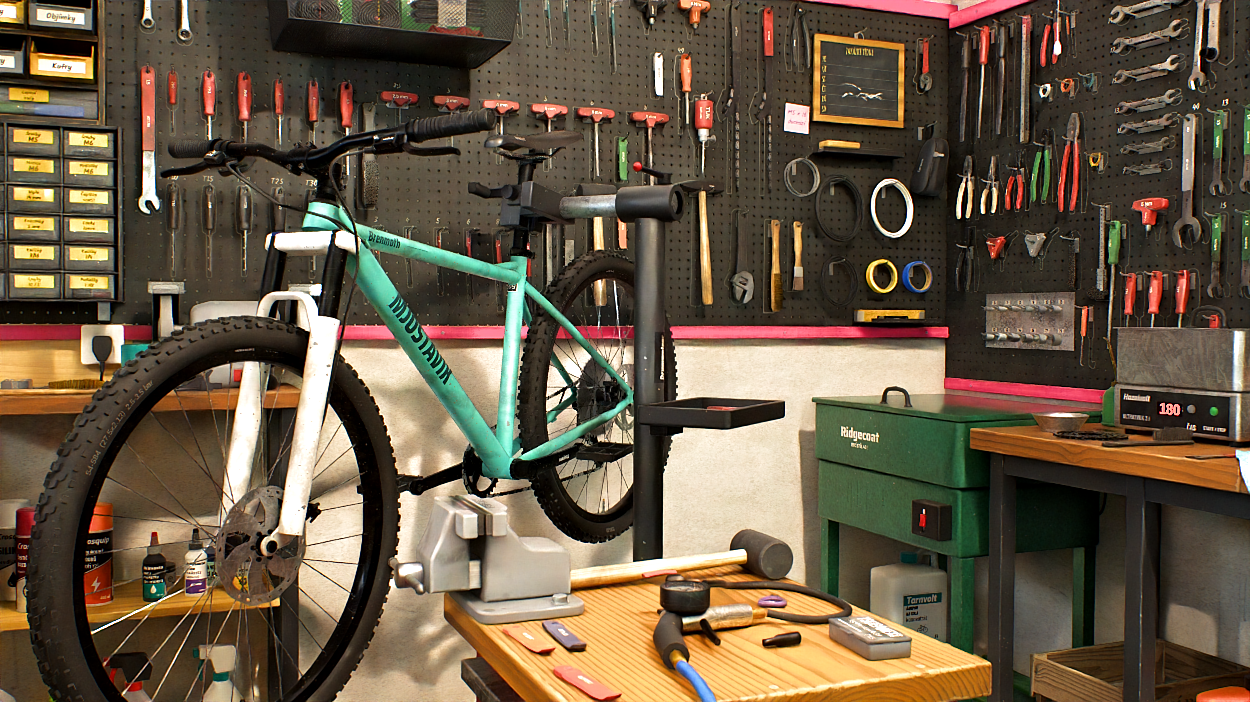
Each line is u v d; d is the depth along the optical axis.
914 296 3.325
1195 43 2.531
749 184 3.099
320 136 2.649
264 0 2.592
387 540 1.984
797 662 1.155
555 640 1.227
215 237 2.564
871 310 3.222
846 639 1.204
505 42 2.518
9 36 2.295
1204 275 2.546
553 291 2.461
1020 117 3.077
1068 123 2.888
